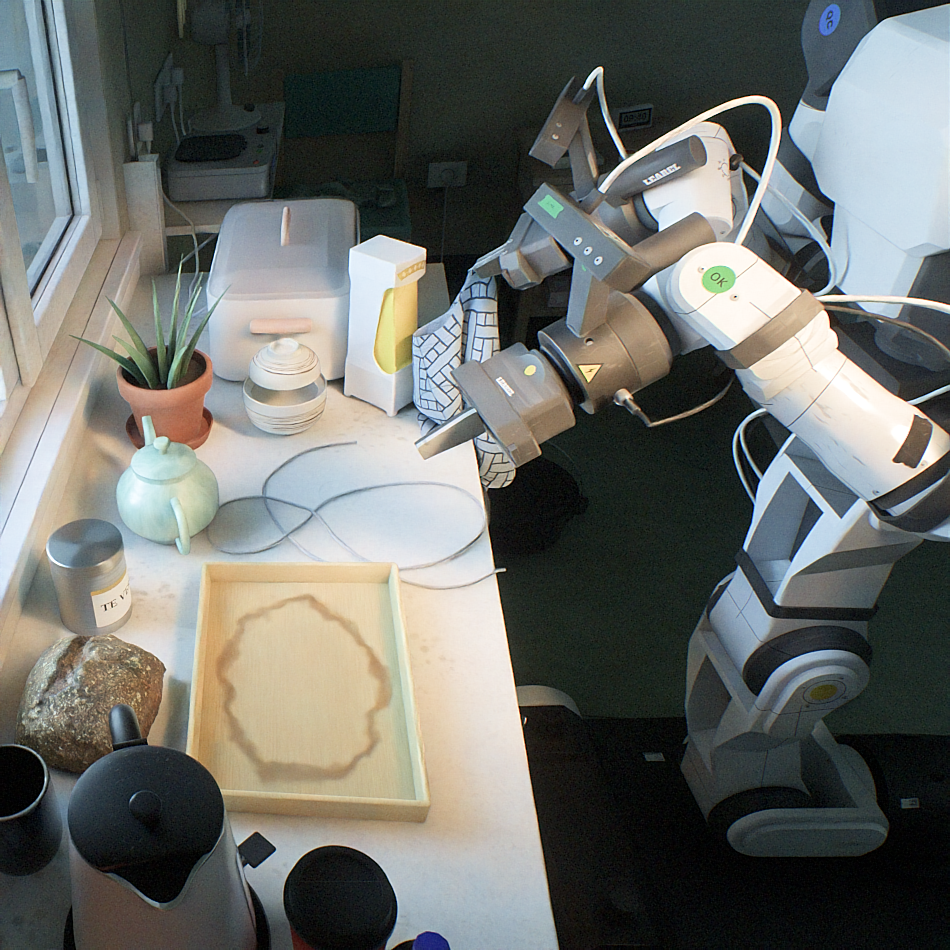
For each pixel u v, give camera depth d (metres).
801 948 1.437
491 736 0.990
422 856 0.900
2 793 0.979
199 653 1.091
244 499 1.342
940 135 0.838
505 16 2.942
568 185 2.664
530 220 1.199
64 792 1.014
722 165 1.021
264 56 3.160
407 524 1.256
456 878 0.879
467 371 0.900
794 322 0.756
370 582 1.174
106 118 1.716
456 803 0.937
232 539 1.284
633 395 2.820
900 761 1.445
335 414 1.471
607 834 1.595
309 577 1.186
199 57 2.843
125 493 1.262
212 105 3.172
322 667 1.084
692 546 2.325
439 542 1.221
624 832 1.596
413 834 0.919
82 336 1.570
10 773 0.963
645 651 2.106
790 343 0.760
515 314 2.957
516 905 0.852
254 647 1.122
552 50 2.972
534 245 1.158
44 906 0.917
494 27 2.967
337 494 1.315
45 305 1.468
